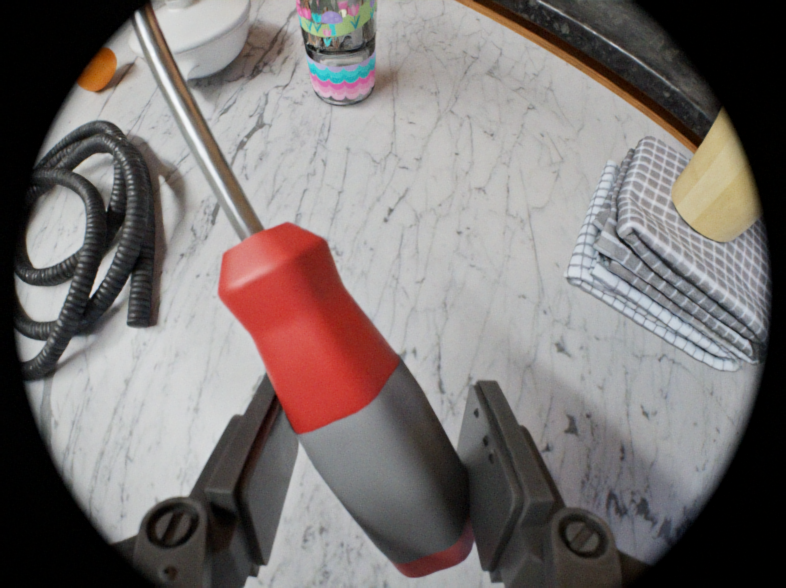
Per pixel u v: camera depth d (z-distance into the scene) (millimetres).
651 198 237
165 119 320
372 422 66
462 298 263
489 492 71
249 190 291
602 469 221
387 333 251
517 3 423
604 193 280
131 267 236
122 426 217
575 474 220
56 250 263
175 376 232
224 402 228
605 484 218
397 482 69
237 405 228
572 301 267
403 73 355
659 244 202
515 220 292
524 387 241
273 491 73
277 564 193
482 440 79
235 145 309
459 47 378
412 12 403
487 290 267
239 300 62
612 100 362
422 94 343
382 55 365
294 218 282
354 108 331
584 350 252
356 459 68
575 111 349
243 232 68
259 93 336
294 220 282
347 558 197
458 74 359
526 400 238
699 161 199
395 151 313
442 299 262
